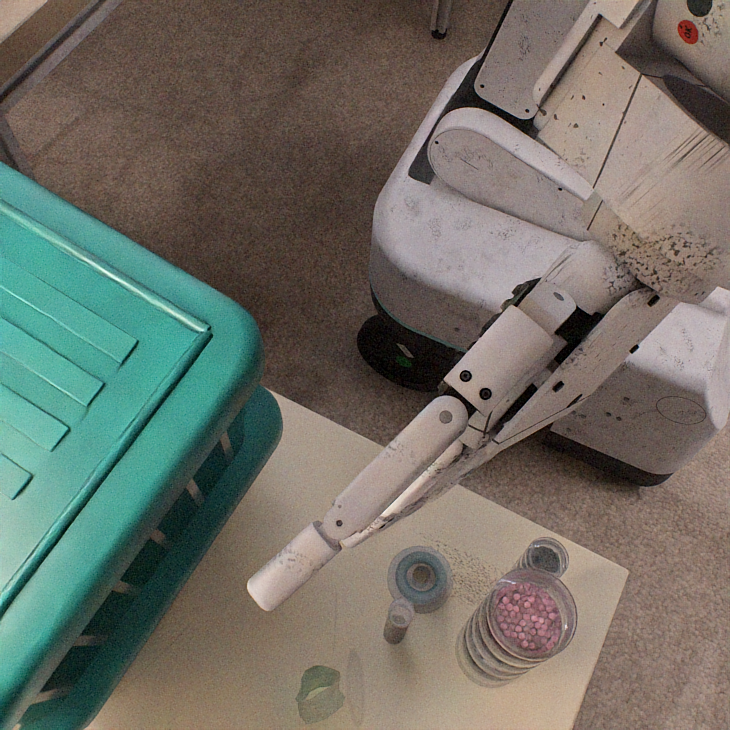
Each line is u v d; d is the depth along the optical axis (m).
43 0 0.681
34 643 0.281
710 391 1.028
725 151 0.212
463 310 1.106
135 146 1.687
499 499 1.329
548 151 1.061
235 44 1.843
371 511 0.232
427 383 1.362
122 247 0.339
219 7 1.904
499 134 1.044
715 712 1.178
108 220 1.591
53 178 1.640
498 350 0.228
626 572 0.533
